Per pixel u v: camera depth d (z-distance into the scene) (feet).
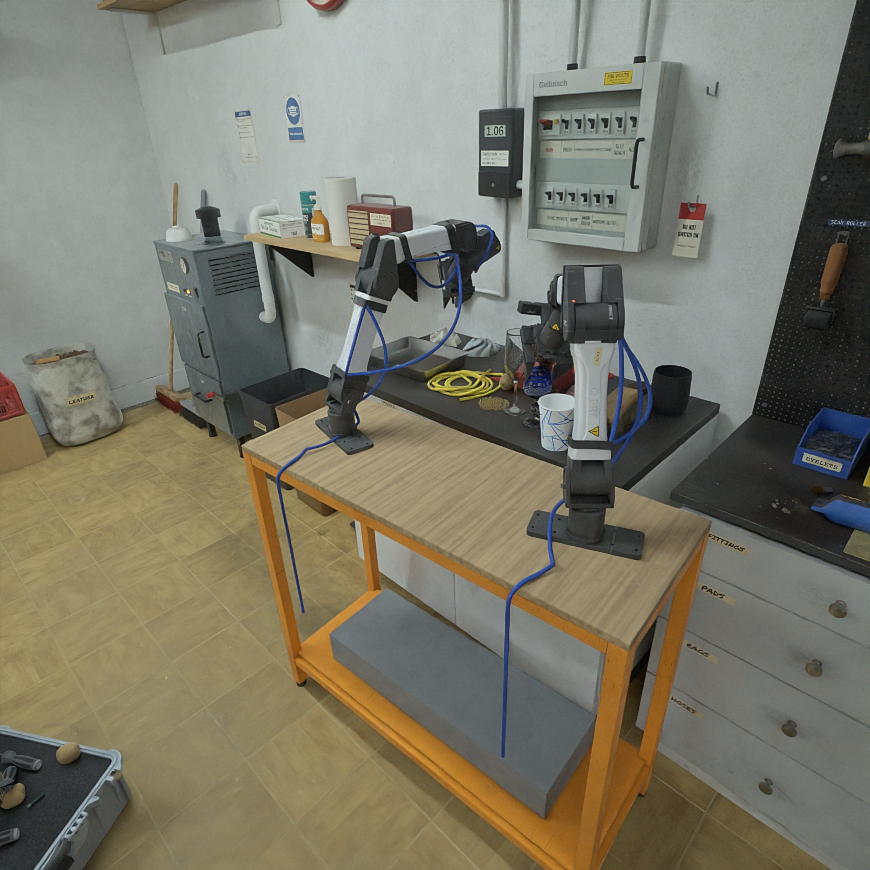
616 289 3.059
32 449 9.980
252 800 4.851
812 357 4.246
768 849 4.390
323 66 6.859
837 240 3.845
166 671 6.051
